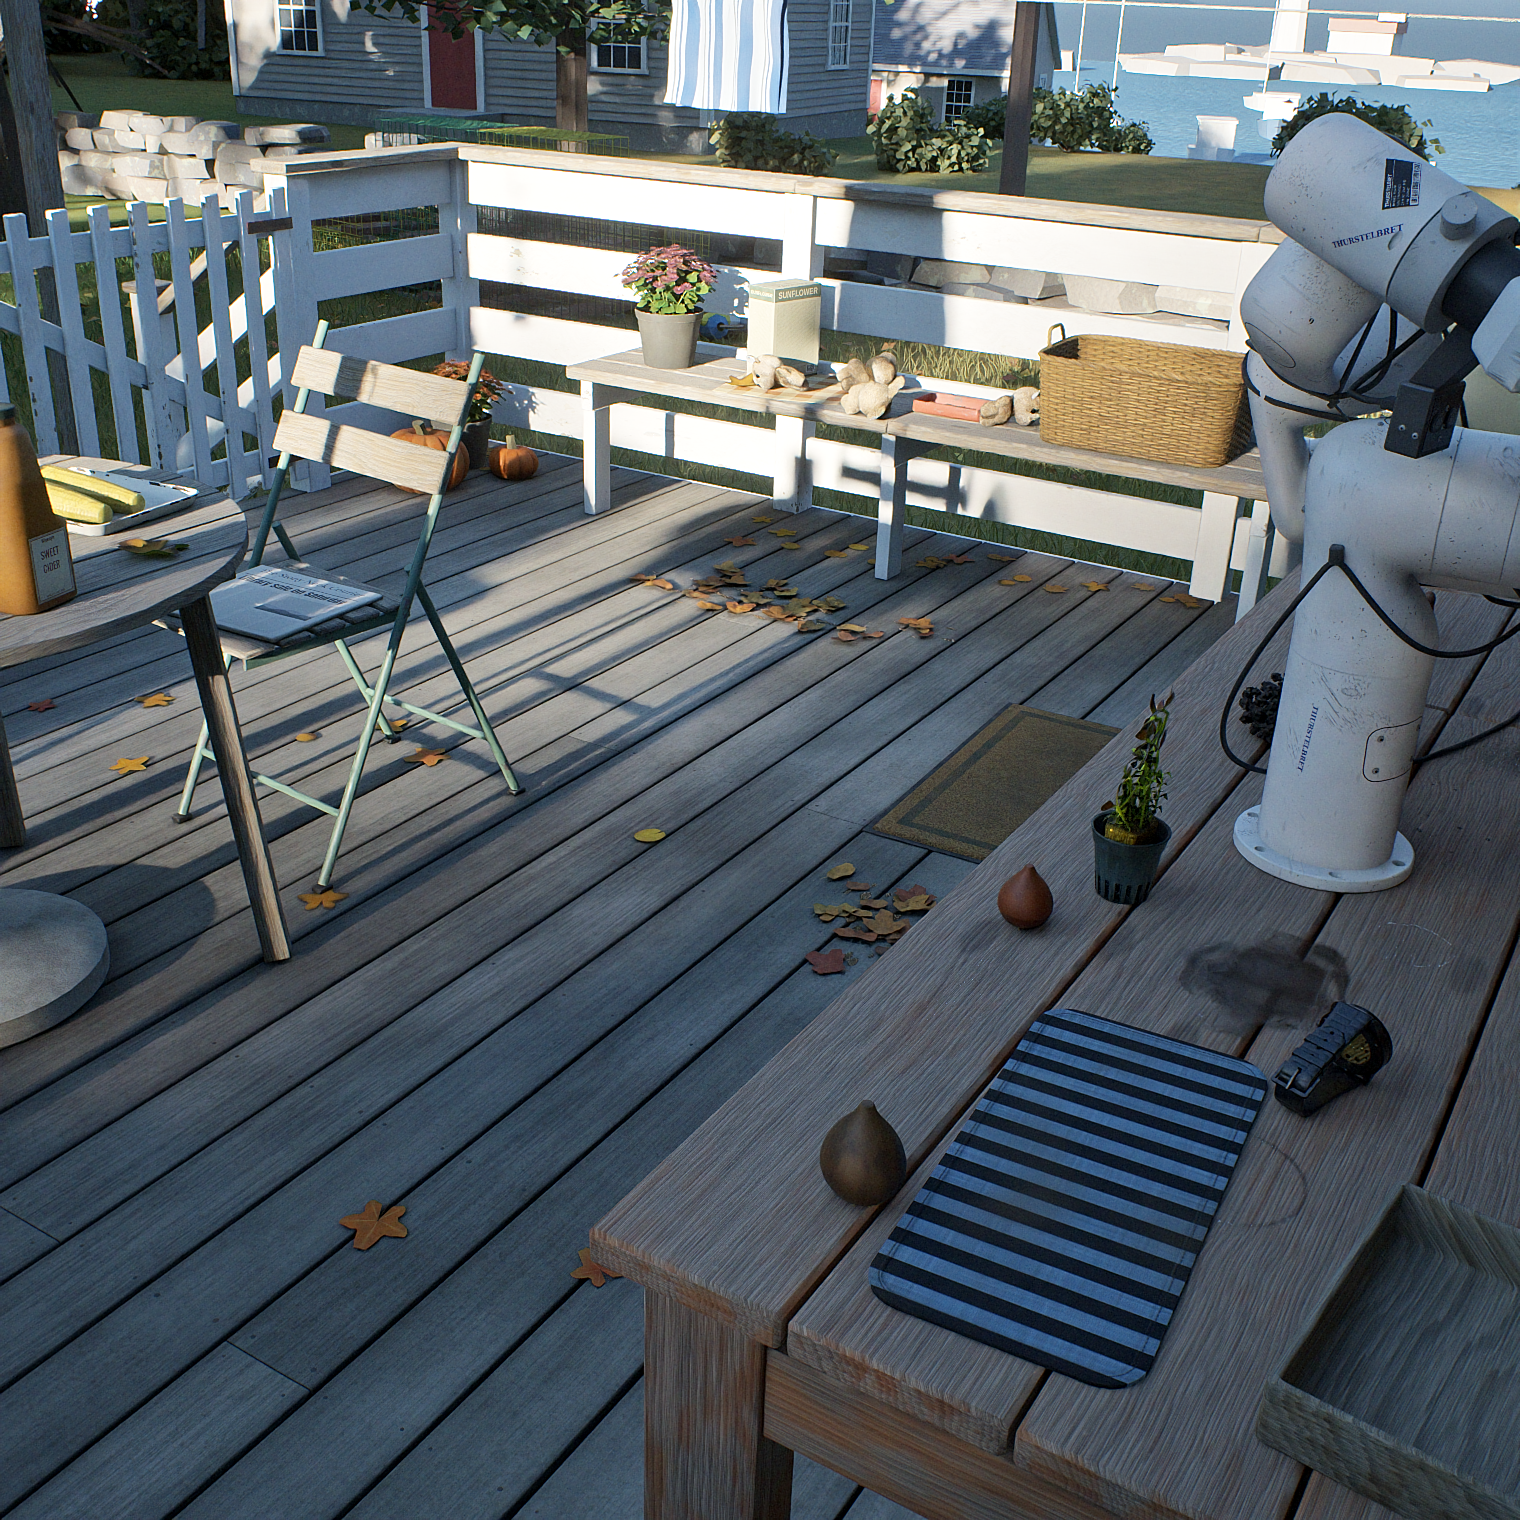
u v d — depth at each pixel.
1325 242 0.967
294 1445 1.798
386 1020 2.536
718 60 4.516
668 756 3.435
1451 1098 0.948
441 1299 2.005
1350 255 0.957
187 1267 2.040
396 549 4.605
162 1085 2.369
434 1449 1.800
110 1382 1.870
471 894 2.892
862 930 2.824
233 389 4.703
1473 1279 0.791
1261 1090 0.928
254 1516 1.713
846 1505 1.756
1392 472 1.041
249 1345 1.927
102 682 3.688
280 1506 1.725
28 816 3.101
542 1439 1.817
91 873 2.914
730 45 4.487
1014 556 4.729
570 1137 2.295
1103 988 1.024
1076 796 1.269
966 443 4.197
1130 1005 1.008
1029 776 3.381
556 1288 2.028
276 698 3.640
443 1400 1.862
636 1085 2.408
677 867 3.006
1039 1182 0.850
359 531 4.743
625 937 2.781
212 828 3.082
